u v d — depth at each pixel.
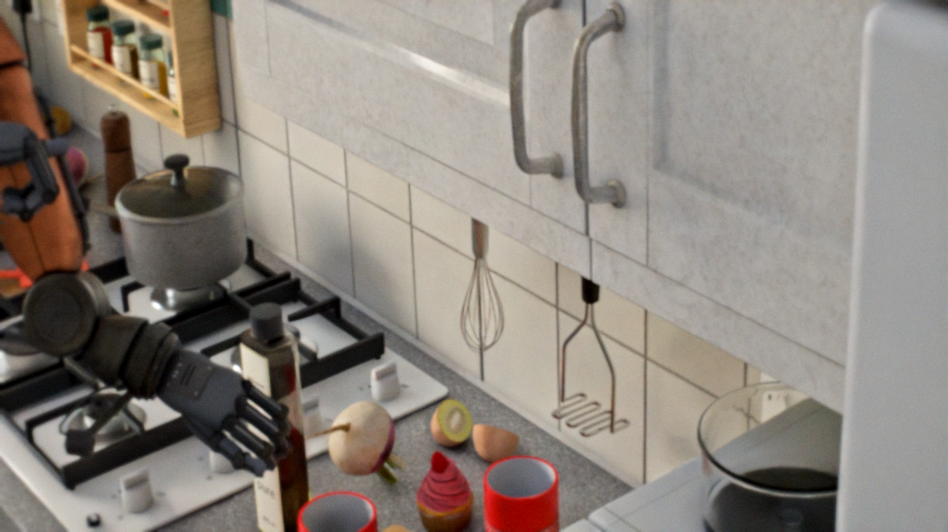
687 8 1.192
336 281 2.373
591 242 1.359
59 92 3.052
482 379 2.130
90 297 1.464
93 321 1.464
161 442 2.005
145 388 1.474
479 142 1.442
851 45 1.073
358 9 1.555
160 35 2.604
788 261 1.171
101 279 2.398
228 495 1.932
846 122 1.094
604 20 1.242
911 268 0.626
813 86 1.110
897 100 0.610
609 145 1.300
